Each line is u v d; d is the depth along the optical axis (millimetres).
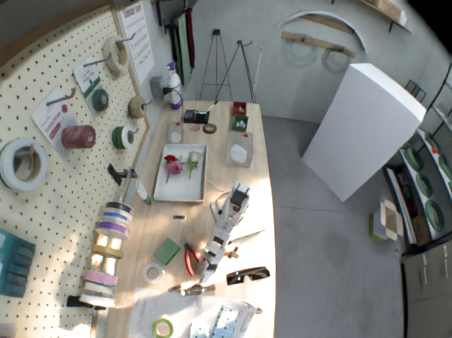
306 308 1304
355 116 1123
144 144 837
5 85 162
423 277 970
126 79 534
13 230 230
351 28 966
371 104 945
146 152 873
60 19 200
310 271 1431
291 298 1351
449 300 576
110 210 459
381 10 542
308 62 1514
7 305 201
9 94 177
